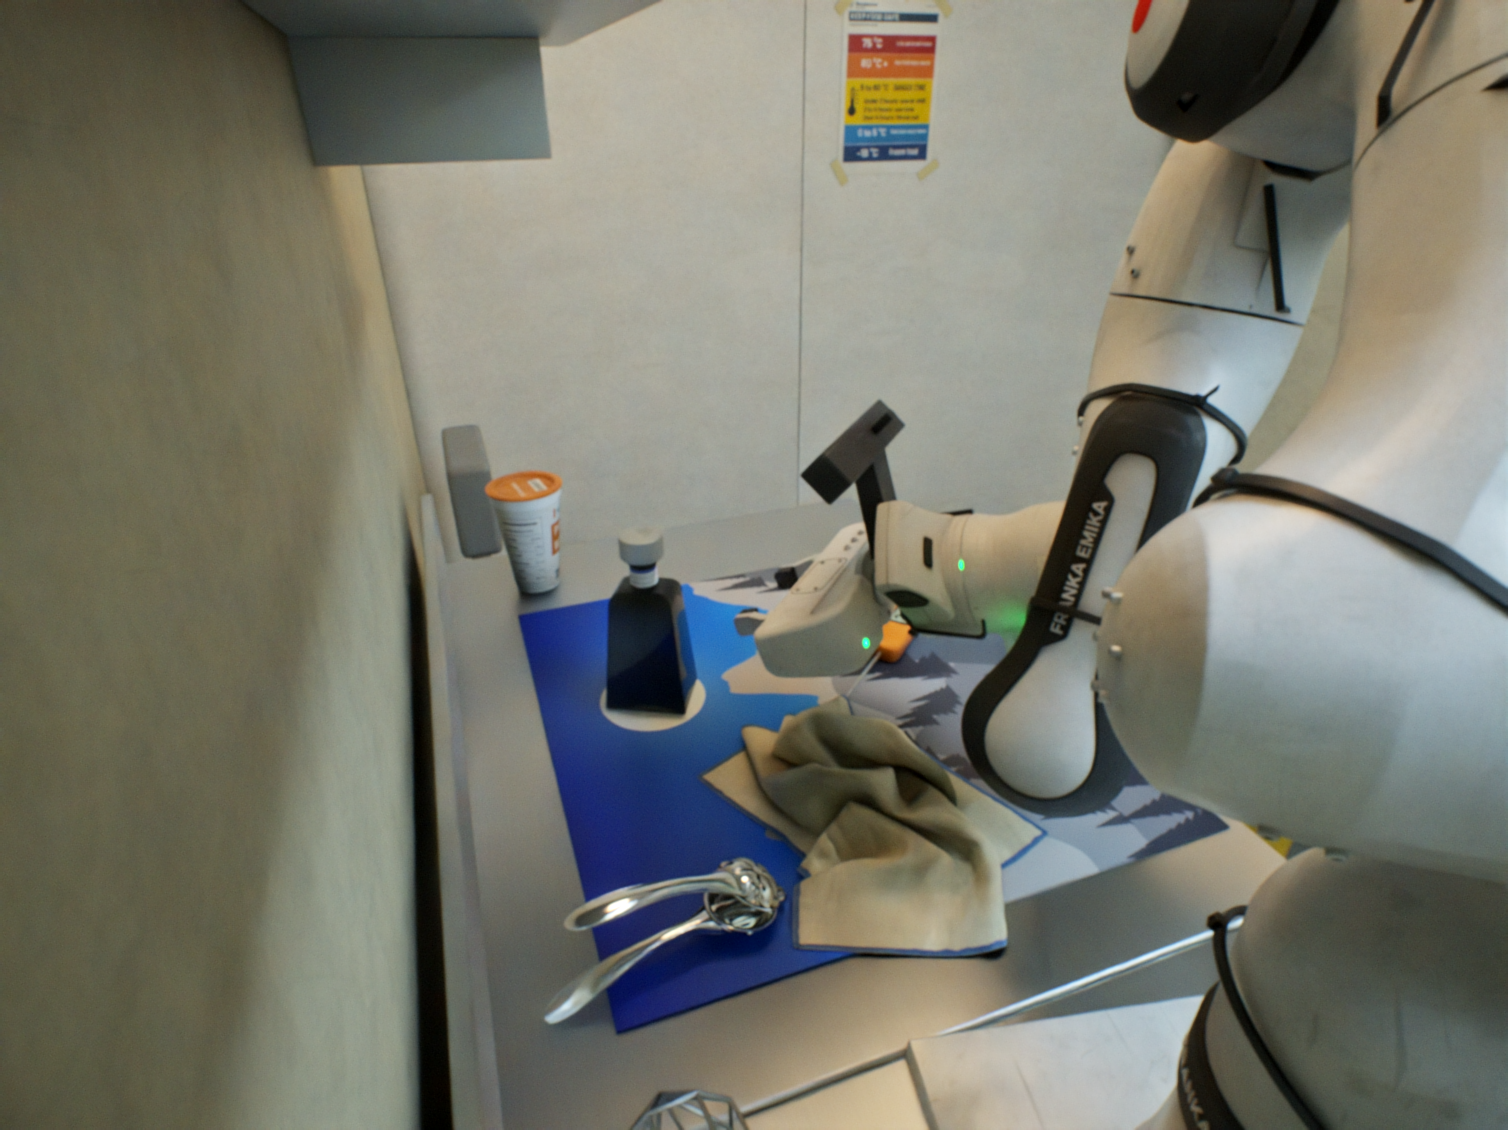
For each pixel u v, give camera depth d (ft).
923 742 2.531
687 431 5.953
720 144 5.208
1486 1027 0.865
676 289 5.501
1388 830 0.766
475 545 4.375
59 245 0.618
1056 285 6.445
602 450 5.805
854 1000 1.810
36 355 0.554
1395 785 0.737
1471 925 0.926
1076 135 5.970
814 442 6.332
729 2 4.892
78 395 0.605
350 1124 0.977
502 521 3.228
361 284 3.262
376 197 4.726
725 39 4.968
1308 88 1.209
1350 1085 0.938
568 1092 1.651
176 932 0.608
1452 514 0.744
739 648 2.996
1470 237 0.848
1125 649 0.876
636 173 5.120
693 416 5.920
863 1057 1.700
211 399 0.940
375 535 2.252
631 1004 1.802
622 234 5.244
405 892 1.682
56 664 0.509
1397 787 0.737
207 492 0.865
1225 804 0.840
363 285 3.351
